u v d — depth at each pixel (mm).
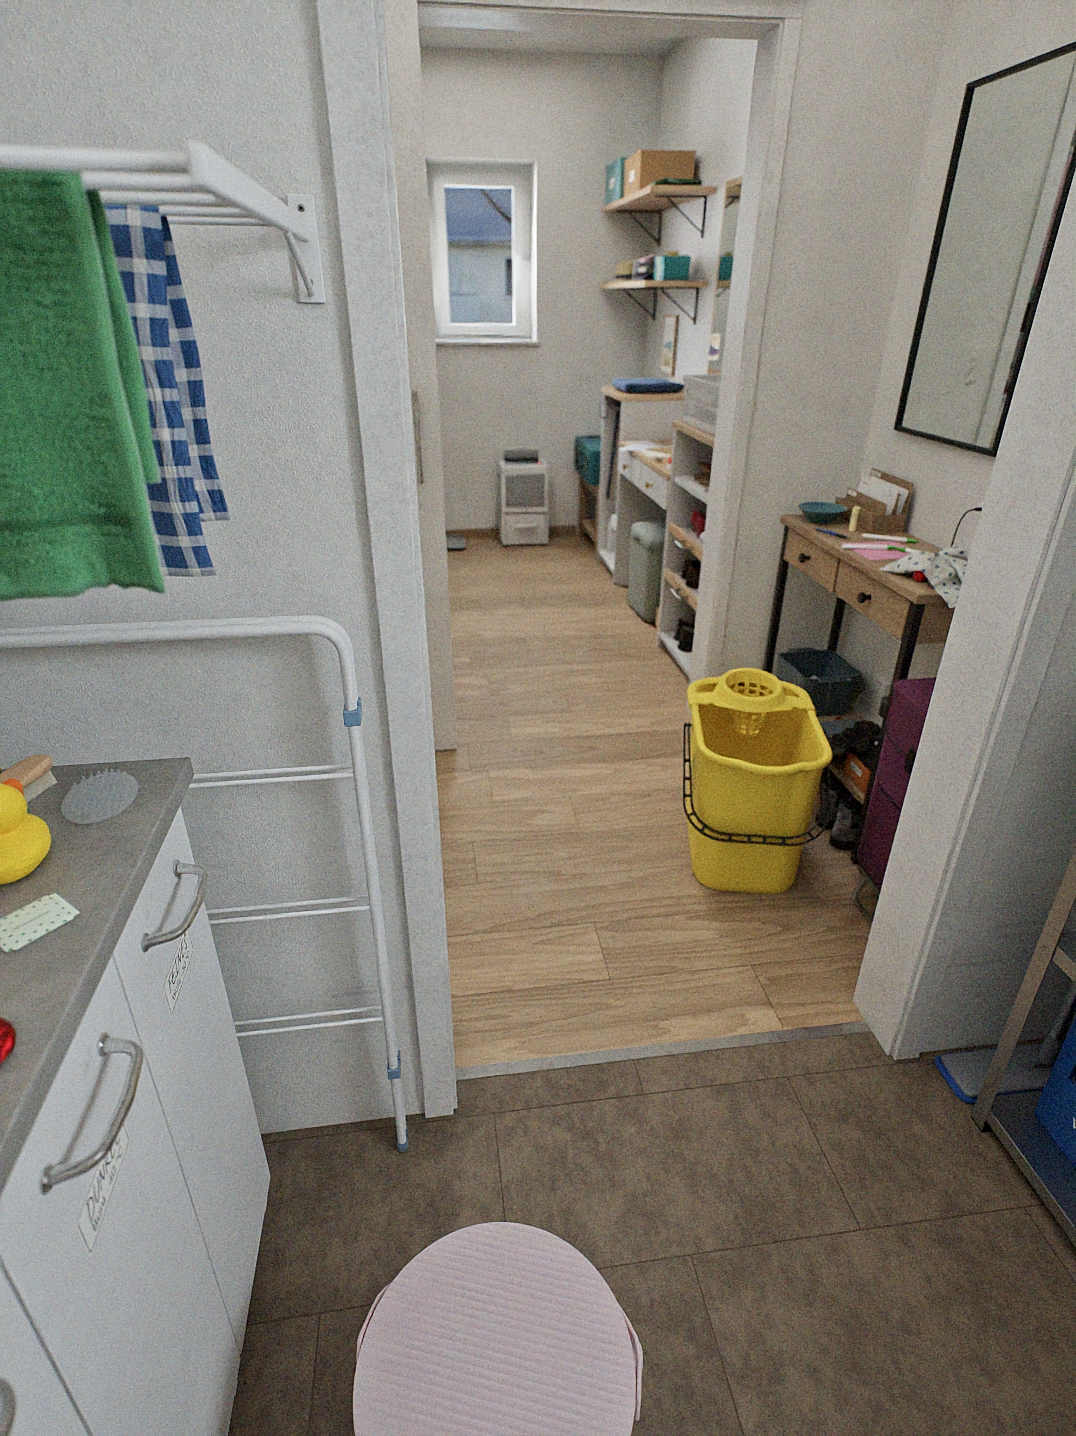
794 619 2802
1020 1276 1309
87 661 1049
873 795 1987
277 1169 1457
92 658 1048
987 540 1282
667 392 4098
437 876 1294
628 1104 1574
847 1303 1271
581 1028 1735
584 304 4729
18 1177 597
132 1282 786
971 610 1329
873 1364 1201
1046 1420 1147
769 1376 1186
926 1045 1679
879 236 2273
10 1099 573
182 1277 922
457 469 5062
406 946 1354
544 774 2655
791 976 1871
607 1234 1358
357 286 883
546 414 4984
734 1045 1696
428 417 2272
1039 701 1300
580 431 5061
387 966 1308
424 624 1090
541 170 4394
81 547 606
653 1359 1203
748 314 2318
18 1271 591
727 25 2033
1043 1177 1392
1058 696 1301
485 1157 1477
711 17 1992
